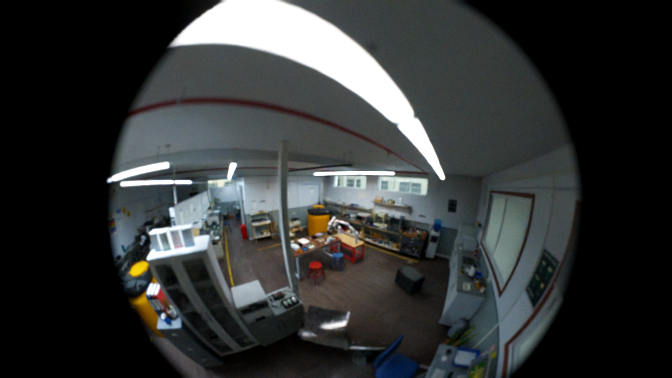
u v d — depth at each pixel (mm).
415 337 1380
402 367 709
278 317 1294
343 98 632
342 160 3114
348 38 210
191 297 528
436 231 3851
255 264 3284
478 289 1226
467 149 1082
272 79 389
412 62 281
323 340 1060
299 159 2303
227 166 2951
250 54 194
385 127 1035
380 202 5206
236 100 378
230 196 7337
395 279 2968
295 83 458
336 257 3440
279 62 291
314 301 2360
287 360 965
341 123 1017
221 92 333
